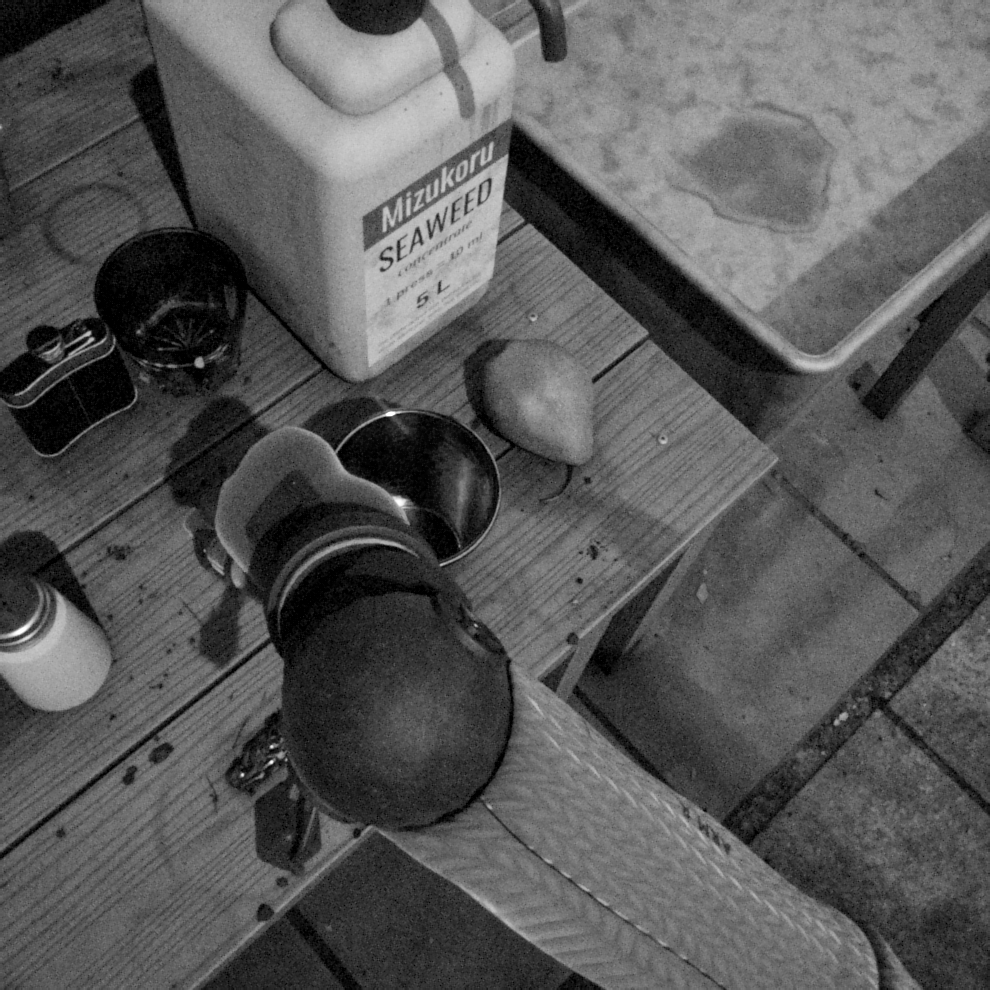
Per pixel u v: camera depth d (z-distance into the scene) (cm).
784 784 153.2
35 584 57.1
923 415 178.1
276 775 64.7
